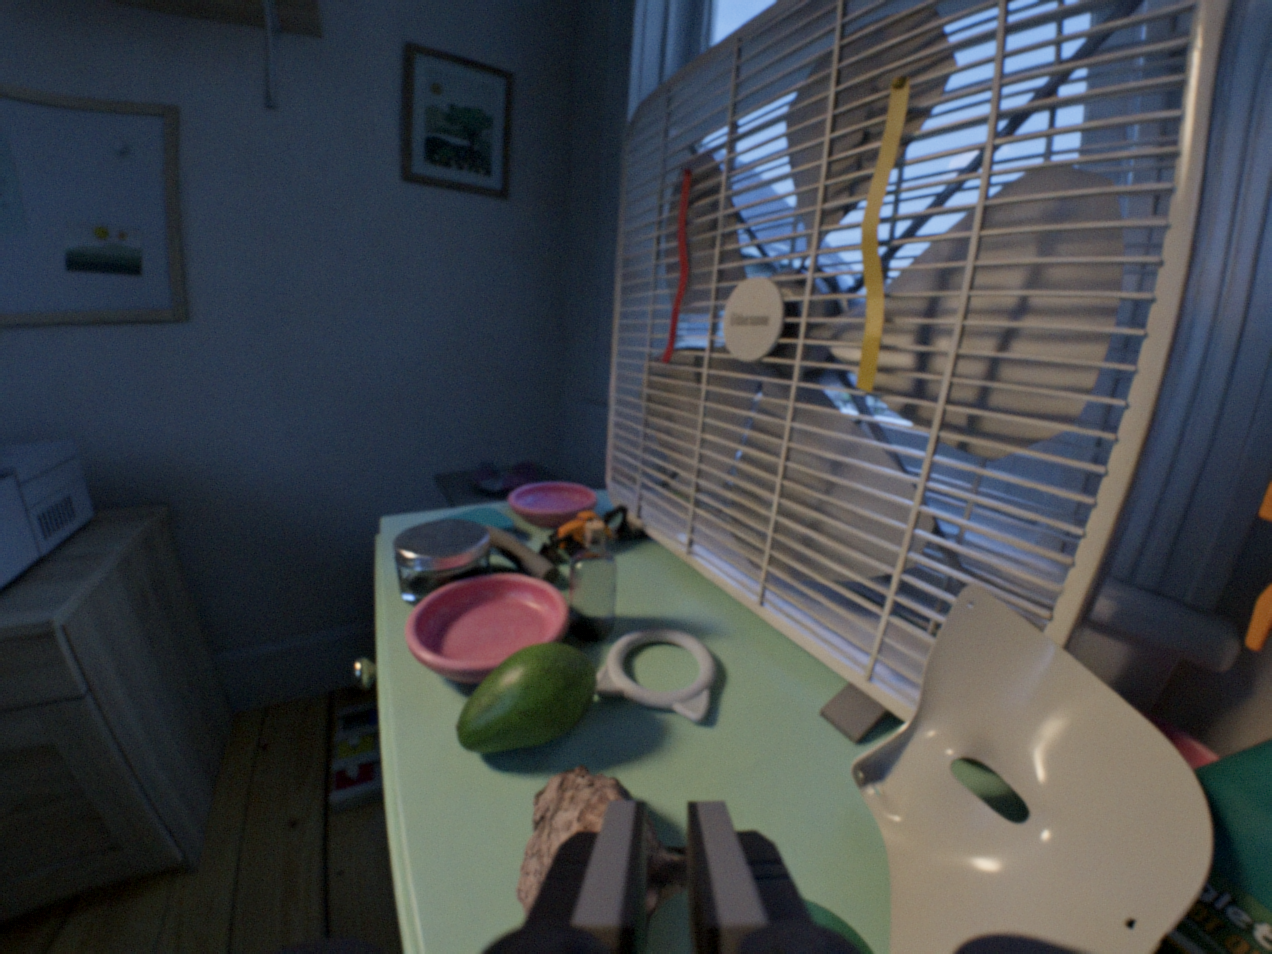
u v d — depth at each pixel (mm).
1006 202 196
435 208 934
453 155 912
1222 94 139
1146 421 161
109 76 542
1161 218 199
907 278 290
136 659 594
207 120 657
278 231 786
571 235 1086
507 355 1124
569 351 1162
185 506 817
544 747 251
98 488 713
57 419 645
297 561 975
